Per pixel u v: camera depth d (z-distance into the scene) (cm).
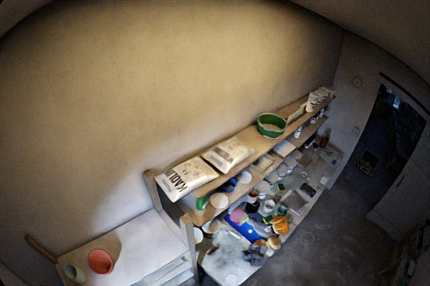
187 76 72.4
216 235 141.4
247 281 182.8
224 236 144.4
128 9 41.9
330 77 212.6
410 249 122.0
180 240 84.1
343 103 227.5
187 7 54.7
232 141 102.1
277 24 90.8
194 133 92.4
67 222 59.4
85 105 49.1
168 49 60.3
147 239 81.9
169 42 58.9
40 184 44.2
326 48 159.1
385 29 36.3
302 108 137.4
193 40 64.8
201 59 72.4
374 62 164.2
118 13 40.6
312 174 201.8
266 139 115.7
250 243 140.0
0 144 24.8
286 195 176.1
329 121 256.3
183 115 81.8
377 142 425.7
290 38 106.4
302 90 160.1
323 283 167.5
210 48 72.2
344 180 313.5
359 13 38.3
